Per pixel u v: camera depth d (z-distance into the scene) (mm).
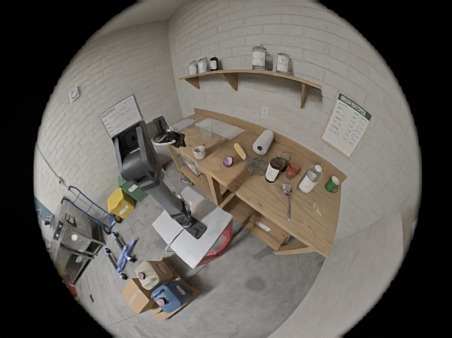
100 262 623
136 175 189
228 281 877
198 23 341
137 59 556
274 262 981
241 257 1060
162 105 1373
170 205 321
